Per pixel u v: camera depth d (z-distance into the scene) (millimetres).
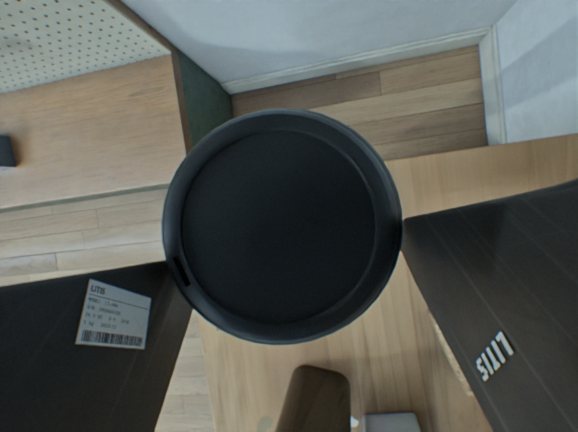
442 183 252
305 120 77
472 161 247
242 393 300
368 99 1109
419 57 1067
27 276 1443
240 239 78
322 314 75
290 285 77
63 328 54
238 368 299
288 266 78
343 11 761
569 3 649
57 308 53
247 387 299
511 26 862
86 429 56
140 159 827
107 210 1337
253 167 79
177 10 673
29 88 870
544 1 721
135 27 659
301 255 78
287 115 77
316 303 77
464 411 264
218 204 78
